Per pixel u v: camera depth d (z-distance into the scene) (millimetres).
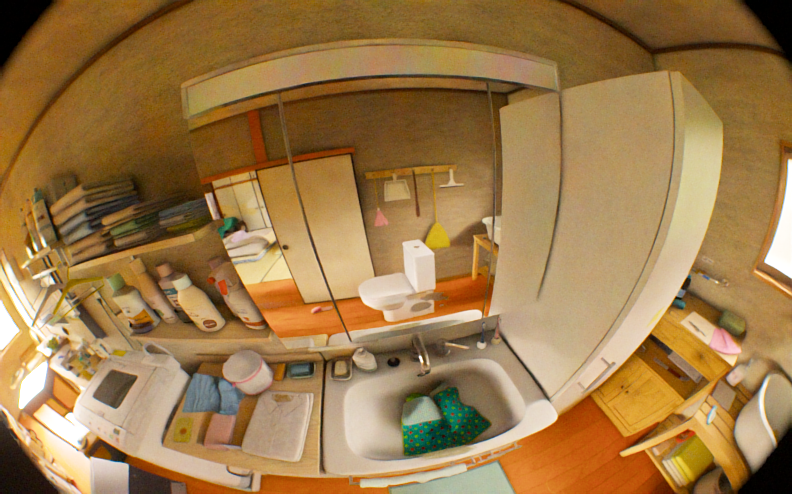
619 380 735
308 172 347
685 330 432
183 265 546
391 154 357
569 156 391
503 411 597
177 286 419
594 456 516
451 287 509
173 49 250
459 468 373
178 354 718
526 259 514
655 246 239
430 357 791
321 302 470
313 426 513
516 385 599
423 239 440
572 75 460
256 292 432
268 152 318
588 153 339
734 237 331
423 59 279
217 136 284
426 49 270
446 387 729
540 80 313
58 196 220
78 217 212
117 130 303
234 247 380
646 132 201
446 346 765
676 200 188
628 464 348
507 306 583
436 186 396
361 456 423
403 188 388
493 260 495
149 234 301
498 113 346
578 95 298
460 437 527
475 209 429
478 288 527
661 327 558
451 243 455
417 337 642
